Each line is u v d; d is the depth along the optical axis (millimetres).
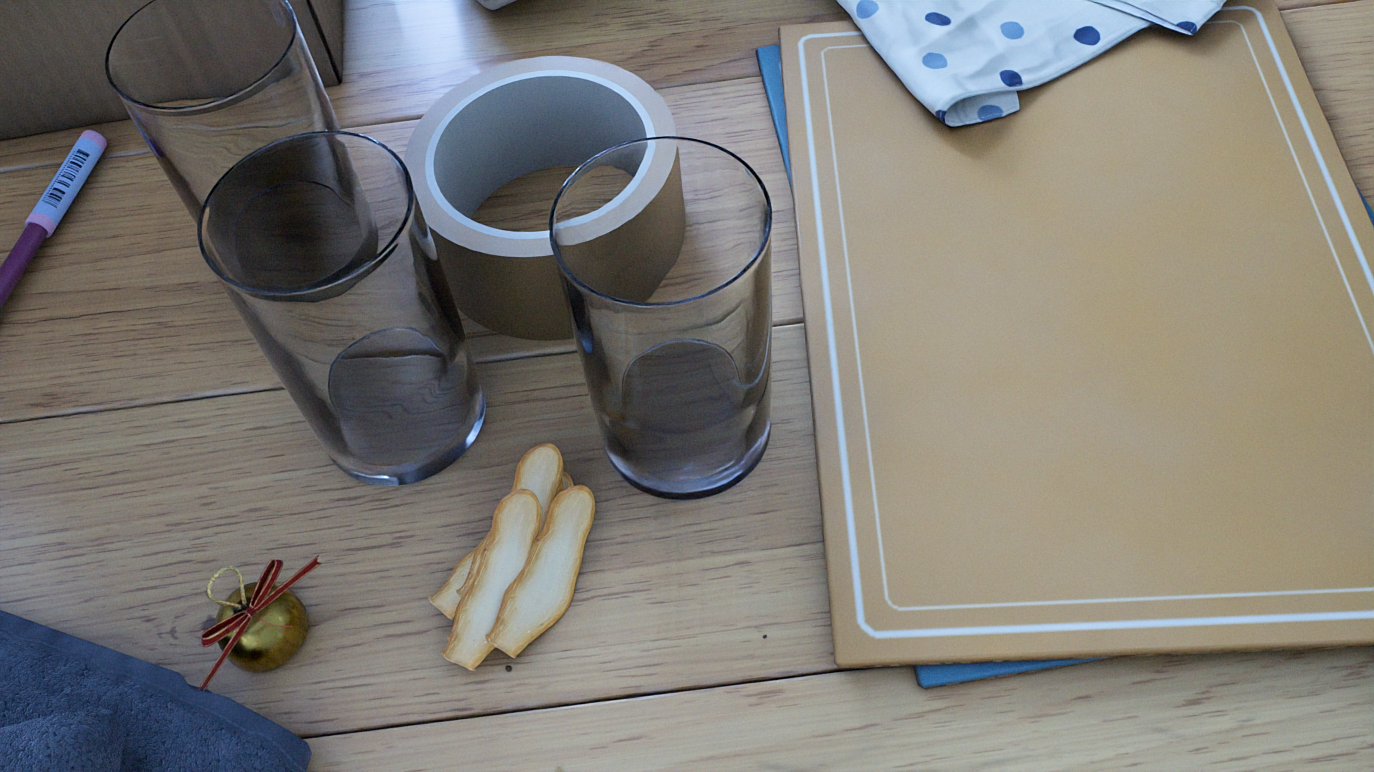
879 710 366
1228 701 360
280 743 357
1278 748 351
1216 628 363
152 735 361
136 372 457
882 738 361
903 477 399
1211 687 363
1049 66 497
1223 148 469
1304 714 356
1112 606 369
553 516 394
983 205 462
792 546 398
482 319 453
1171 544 379
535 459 406
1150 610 368
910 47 496
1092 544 381
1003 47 502
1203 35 504
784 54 516
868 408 415
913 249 452
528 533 391
